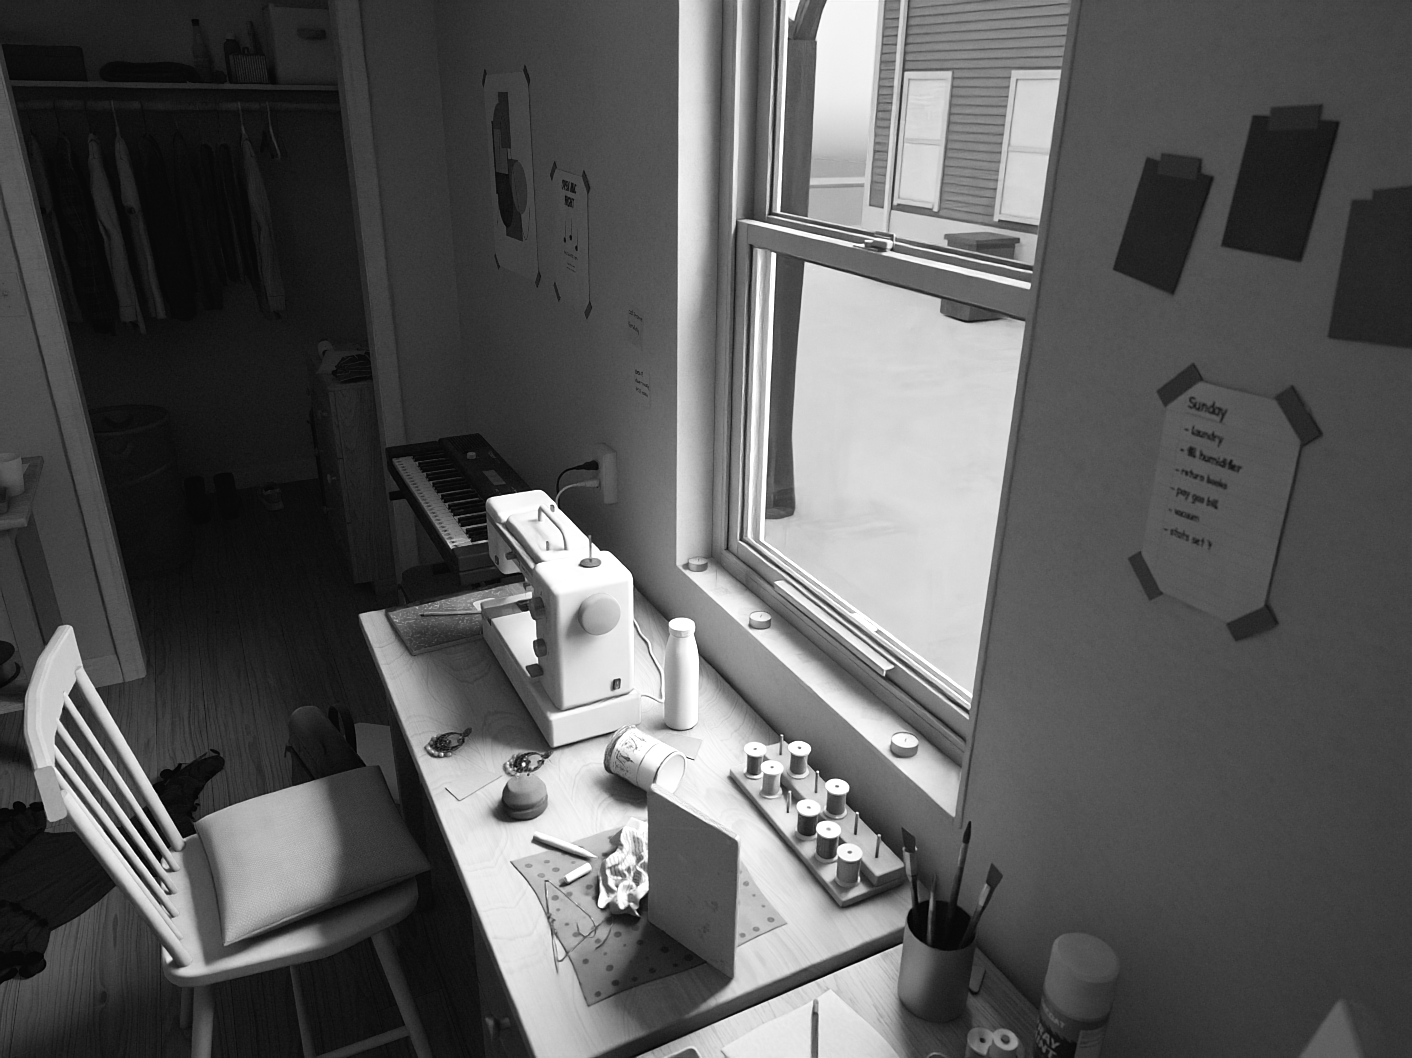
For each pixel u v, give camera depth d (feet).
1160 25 2.770
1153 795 3.251
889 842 4.727
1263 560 2.754
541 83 7.181
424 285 10.272
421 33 9.430
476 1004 6.739
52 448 9.282
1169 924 3.282
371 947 7.171
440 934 7.291
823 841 4.429
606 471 7.078
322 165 14.212
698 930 3.977
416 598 10.468
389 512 11.307
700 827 3.770
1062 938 3.343
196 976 5.134
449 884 7.749
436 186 9.980
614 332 6.735
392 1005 6.721
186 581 12.389
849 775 4.953
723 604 5.946
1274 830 2.875
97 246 12.881
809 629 5.561
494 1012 4.515
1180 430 2.921
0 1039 6.437
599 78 6.250
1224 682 2.941
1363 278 2.398
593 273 6.897
